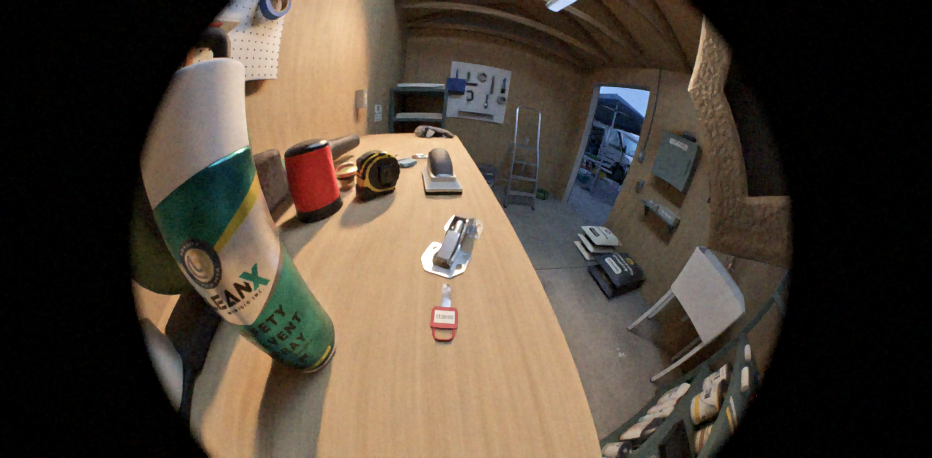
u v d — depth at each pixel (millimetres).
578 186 3903
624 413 522
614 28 600
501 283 190
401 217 267
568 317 1142
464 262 207
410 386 103
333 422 67
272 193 135
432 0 864
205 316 53
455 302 166
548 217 2300
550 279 1430
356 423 72
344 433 63
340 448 53
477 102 2059
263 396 55
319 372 93
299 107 383
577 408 89
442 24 1275
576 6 619
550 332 147
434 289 175
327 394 82
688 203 792
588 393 696
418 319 148
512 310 165
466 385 109
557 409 91
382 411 84
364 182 276
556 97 2019
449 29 1352
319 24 228
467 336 141
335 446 53
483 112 2076
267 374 71
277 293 61
